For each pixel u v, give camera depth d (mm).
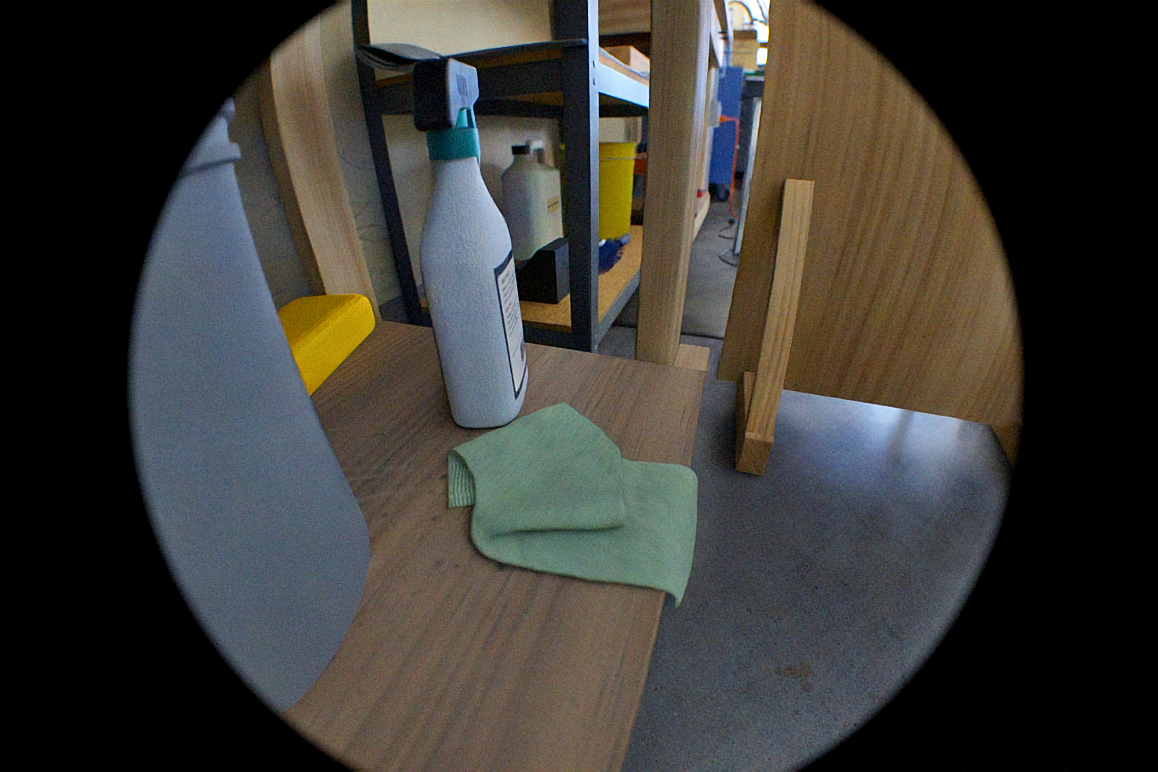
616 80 569
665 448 299
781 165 473
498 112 909
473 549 229
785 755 261
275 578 139
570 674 171
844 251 499
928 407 561
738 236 1379
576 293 634
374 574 214
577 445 298
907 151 409
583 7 420
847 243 492
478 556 225
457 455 289
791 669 324
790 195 469
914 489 491
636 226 1364
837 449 568
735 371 649
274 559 138
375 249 700
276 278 534
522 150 889
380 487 271
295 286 565
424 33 674
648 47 1499
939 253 452
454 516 250
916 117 382
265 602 134
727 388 715
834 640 341
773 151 468
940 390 540
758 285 564
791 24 382
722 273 1279
